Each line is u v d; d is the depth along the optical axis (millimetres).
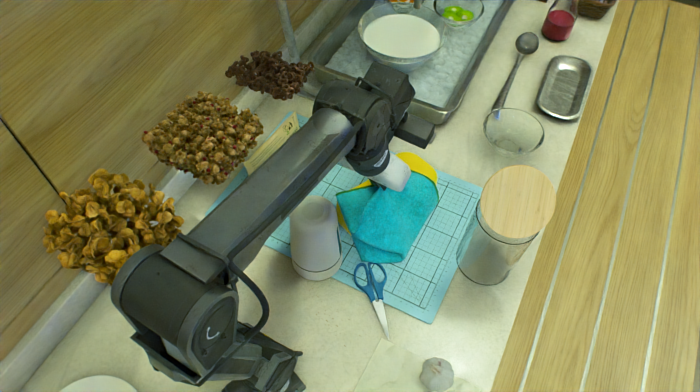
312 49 1221
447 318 843
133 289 401
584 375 842
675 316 904
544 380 837
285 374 661
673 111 1194
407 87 635
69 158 710
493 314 848
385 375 788
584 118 1176
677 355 863
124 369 787
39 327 761
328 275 870
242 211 450
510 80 1143
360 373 790
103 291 861
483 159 1037
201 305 388
